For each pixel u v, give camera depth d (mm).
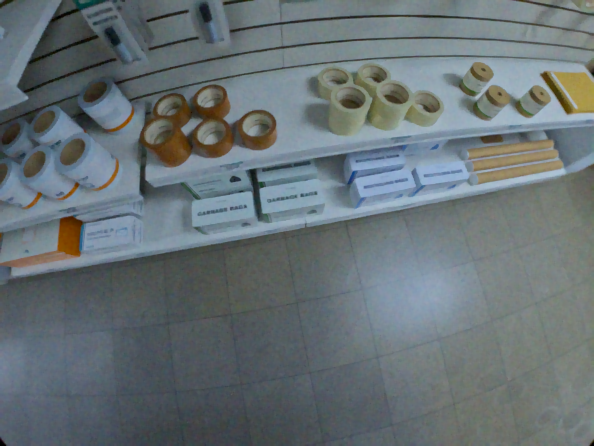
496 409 891
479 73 651
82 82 598
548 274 1081
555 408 867
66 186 572
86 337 1003
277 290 1084
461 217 1186
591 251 1112
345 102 657
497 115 702
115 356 981
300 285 1091
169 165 629
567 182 1255
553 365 935
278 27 603
